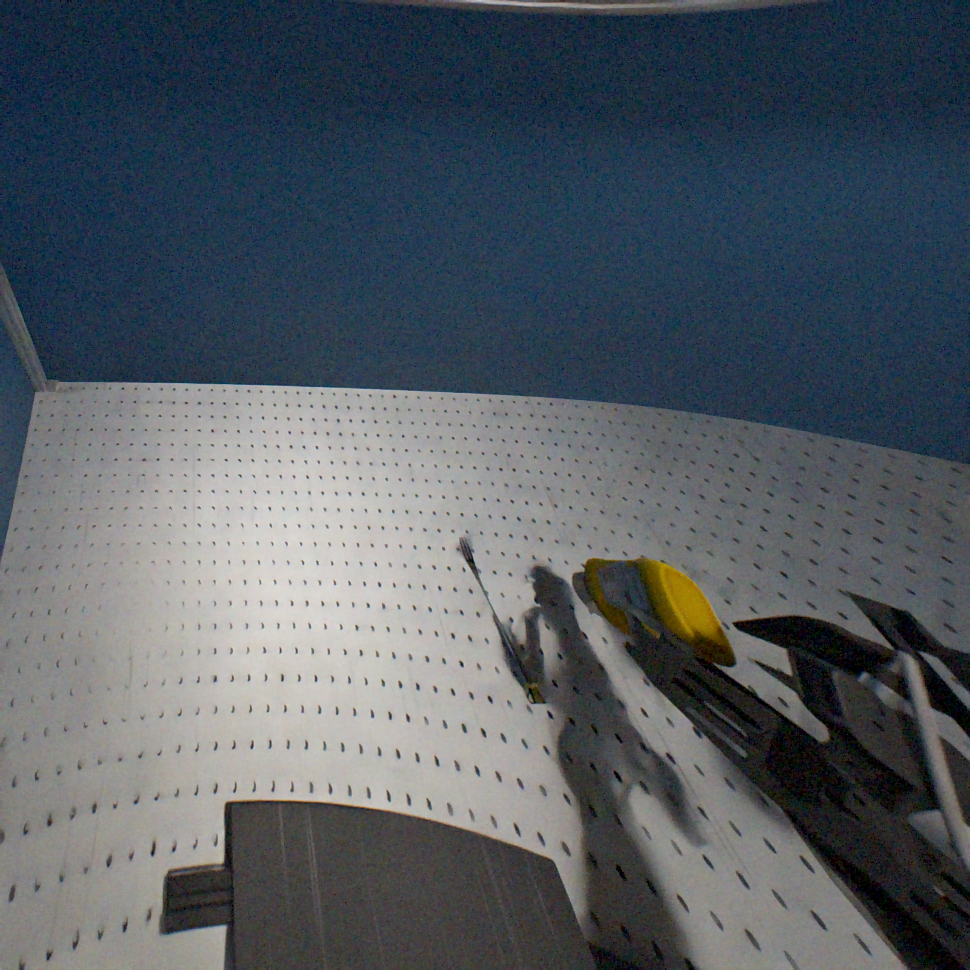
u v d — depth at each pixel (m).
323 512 0.988
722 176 0.582
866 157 0.567
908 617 0.781
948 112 0.530
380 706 0.865
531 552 1.001
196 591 0.902
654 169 0.570
